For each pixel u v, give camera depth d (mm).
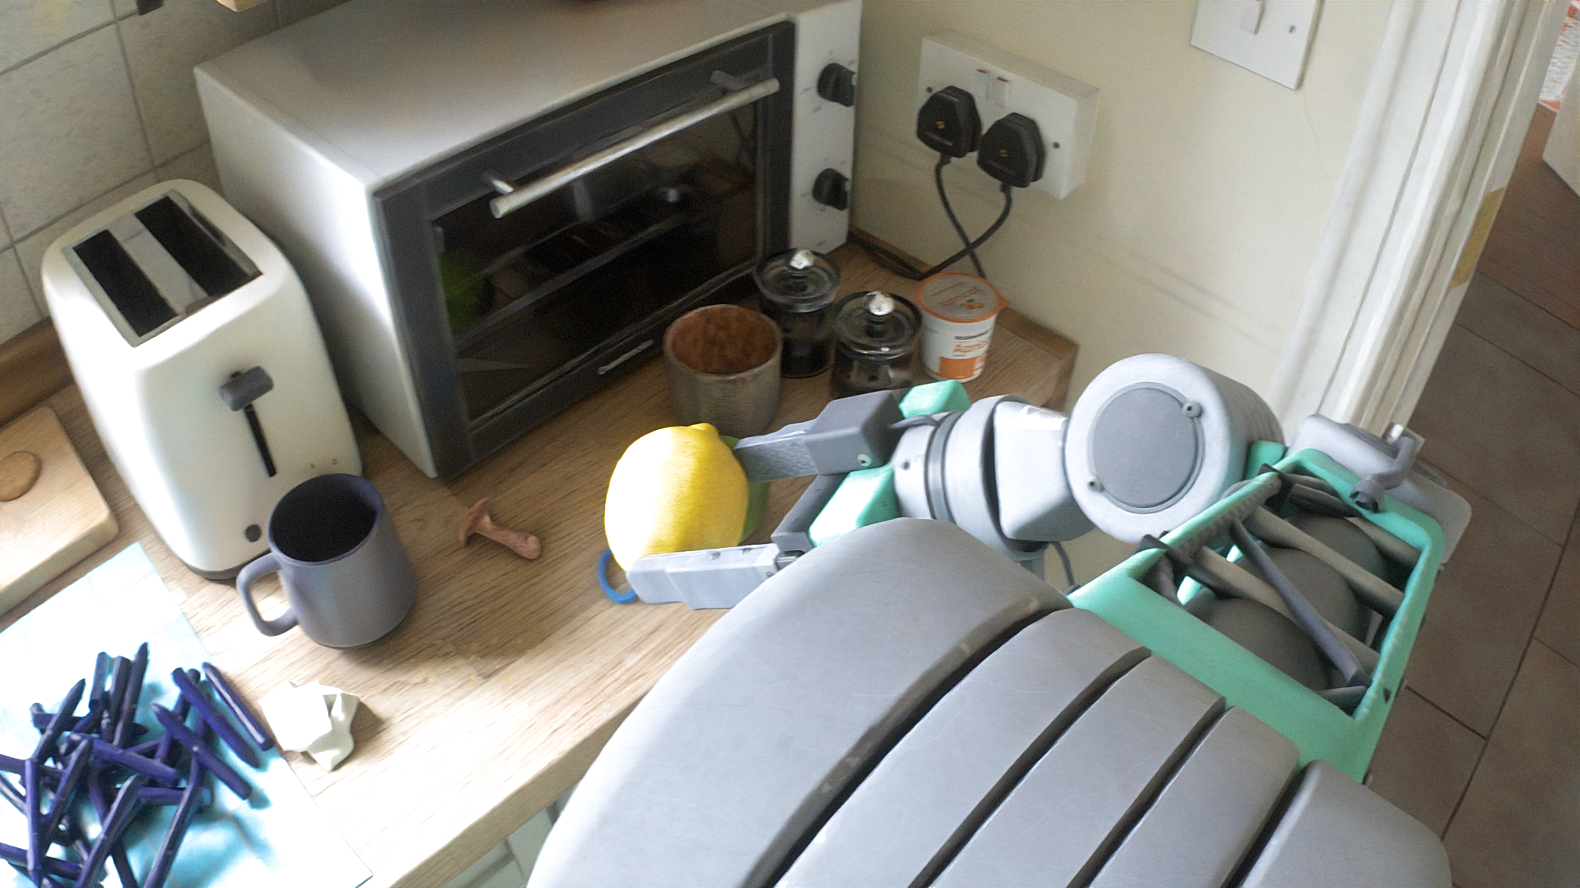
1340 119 686
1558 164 3332
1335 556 281
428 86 724
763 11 823
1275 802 116
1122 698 125
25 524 732
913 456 478
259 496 714
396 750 652
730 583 518
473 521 755
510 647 714
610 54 759
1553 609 1923
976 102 860
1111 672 131
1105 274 904
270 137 705
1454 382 2429
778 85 840
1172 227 834
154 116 857
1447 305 895
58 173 807
